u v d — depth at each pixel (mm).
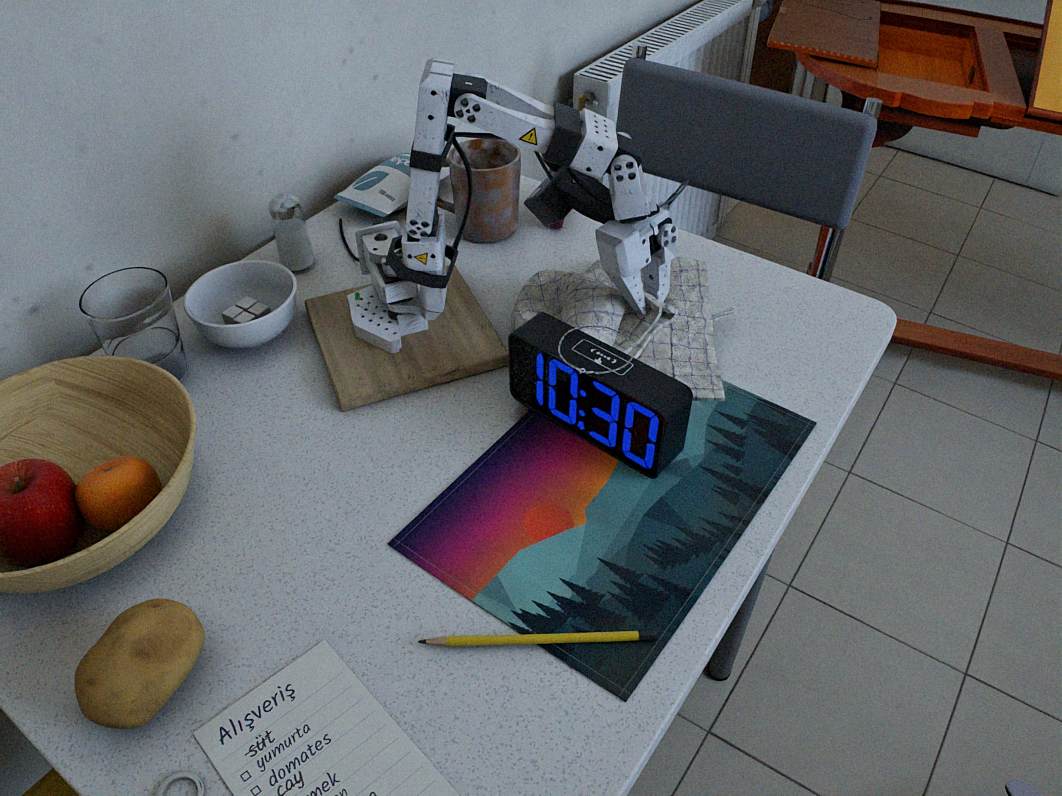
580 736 514
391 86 1030
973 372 1901
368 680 542
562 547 622
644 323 772
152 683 496
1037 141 2474
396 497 659
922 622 1409
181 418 656
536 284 817
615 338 778
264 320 750
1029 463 1689
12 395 660
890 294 2129
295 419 724
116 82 720
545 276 822
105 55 700
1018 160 2542
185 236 858
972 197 2523
